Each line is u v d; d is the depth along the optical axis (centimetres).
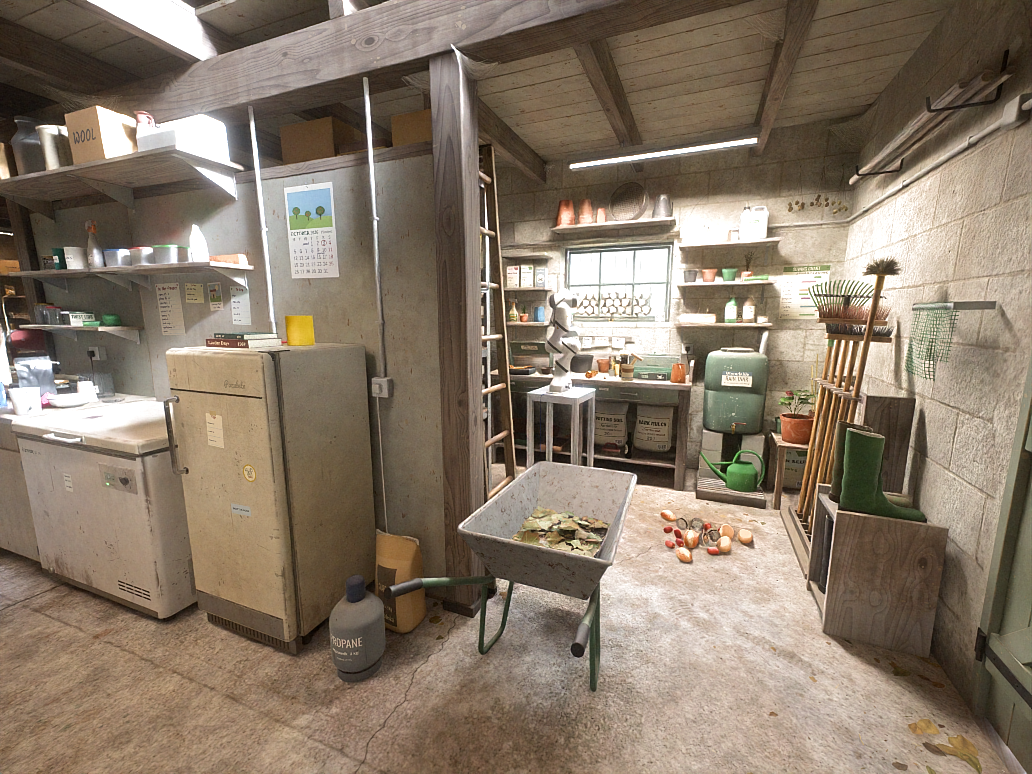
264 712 155.6
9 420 222.5
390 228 192.0
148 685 167.7
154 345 269.4
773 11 205.7
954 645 168.5
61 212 283.7
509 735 146.3
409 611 187.9
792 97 286.3
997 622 149.5
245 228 225.3
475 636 190.1
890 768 137.6
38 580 234.3
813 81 266.9
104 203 266.4
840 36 225.0
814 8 177.0
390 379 202.6
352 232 200.1
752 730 148.7
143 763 139.4
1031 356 138.8
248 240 225.8
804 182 330.5
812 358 345.5
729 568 240.8
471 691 162.9
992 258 161.1
